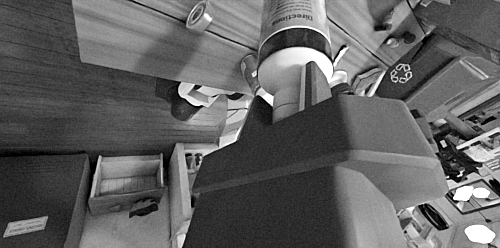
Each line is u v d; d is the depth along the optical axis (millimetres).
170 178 1928
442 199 5665
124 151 1626
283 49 121
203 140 1943
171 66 401
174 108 1028
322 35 128
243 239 56
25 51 827
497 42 395
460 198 4955
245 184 70
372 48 606
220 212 72
